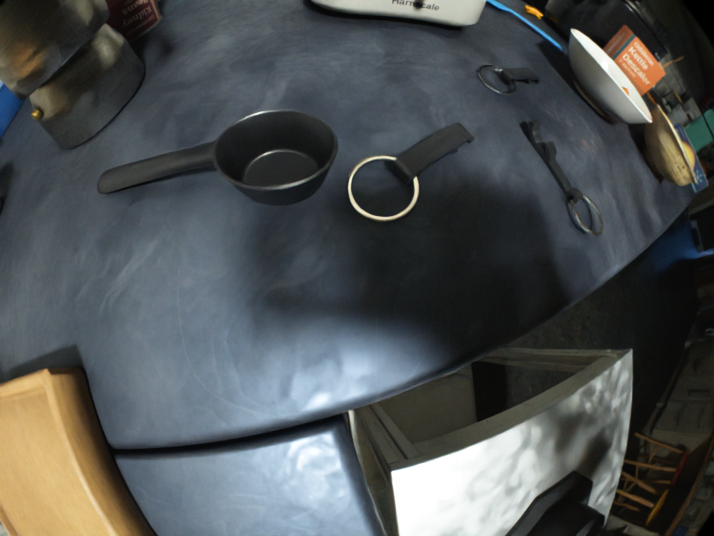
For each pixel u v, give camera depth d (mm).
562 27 218
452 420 732
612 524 503
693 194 253
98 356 98
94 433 82
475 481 220
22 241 101
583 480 214
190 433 97
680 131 242
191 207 117
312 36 151
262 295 112
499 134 145
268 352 108
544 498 208
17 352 86
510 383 1018
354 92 140
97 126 116
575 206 141
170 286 109
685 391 775
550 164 142
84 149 119
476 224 128
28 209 106
